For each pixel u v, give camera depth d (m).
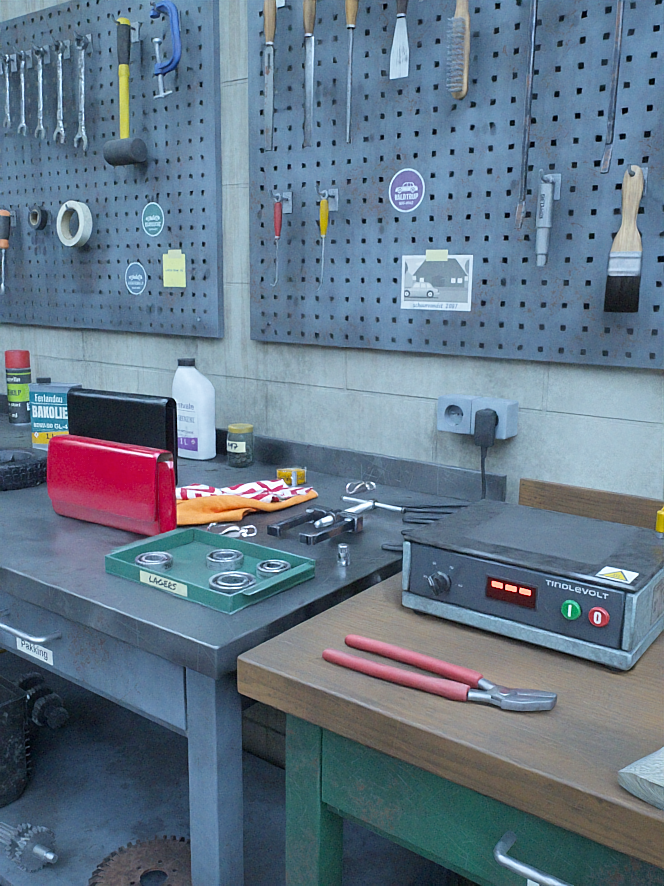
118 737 1.950
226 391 1.920
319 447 1.721
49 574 1.124
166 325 1.978
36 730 1.976
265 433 1.866
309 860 0.921
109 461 1.295
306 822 0.914
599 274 1.340
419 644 0.922
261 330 1.800
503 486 1.479
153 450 1.259
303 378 1.774
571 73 1.316
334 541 1.281
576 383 1.412
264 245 1.755
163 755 1.879
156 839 1.536
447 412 1.532
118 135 1.975
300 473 1.629
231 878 1.049
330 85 1.593
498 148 1.409
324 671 0.856
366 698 0.802
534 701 0.773
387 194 1.554
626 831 0.647
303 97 1.635
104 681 1.107
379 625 0.972
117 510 1.296
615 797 0.652
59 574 1.124
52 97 2.100
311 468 1.743
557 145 1.348
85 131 1.997
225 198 1.827
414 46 1.473
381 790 0.840
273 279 1.755
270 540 1.282
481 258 1.460
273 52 1.620
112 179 2.012
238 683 0.894
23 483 1.569
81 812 1.675
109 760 1.857
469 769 0.728
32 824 1.637
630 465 1.378
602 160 1.266
